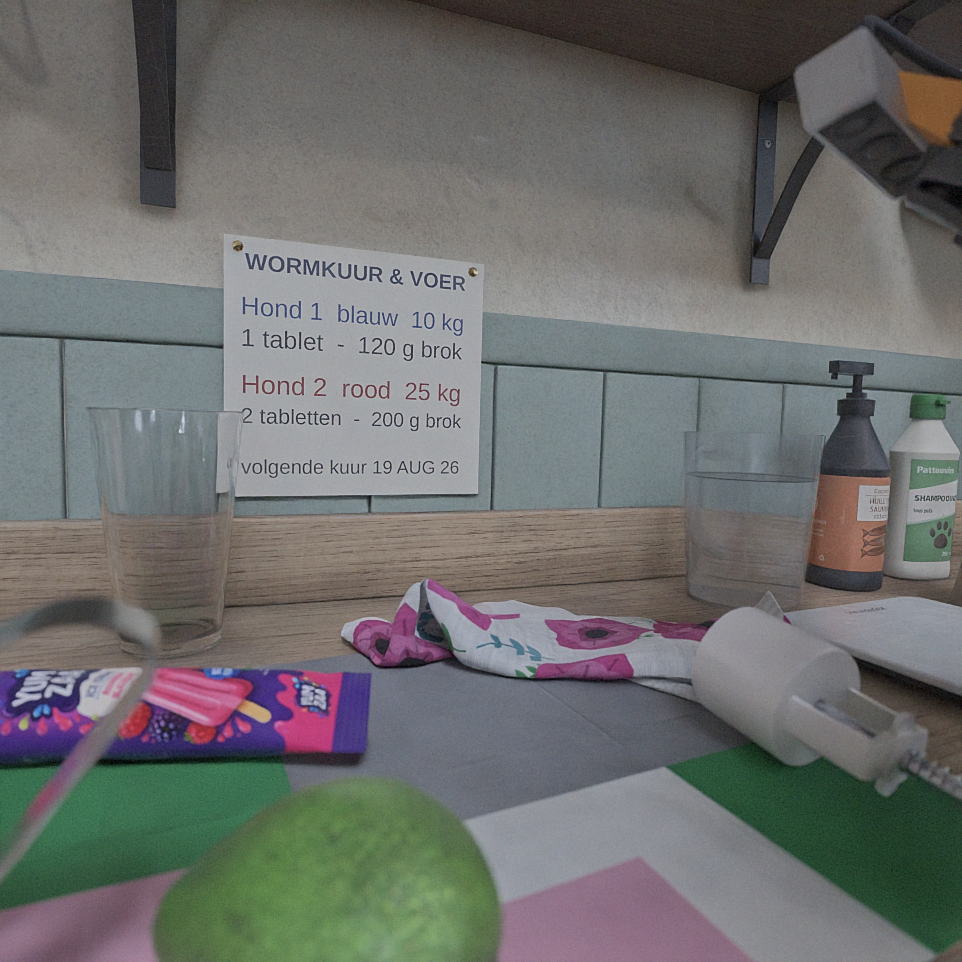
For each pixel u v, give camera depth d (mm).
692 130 635
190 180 485
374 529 530
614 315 624
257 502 515
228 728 261
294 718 267
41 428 458
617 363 619
